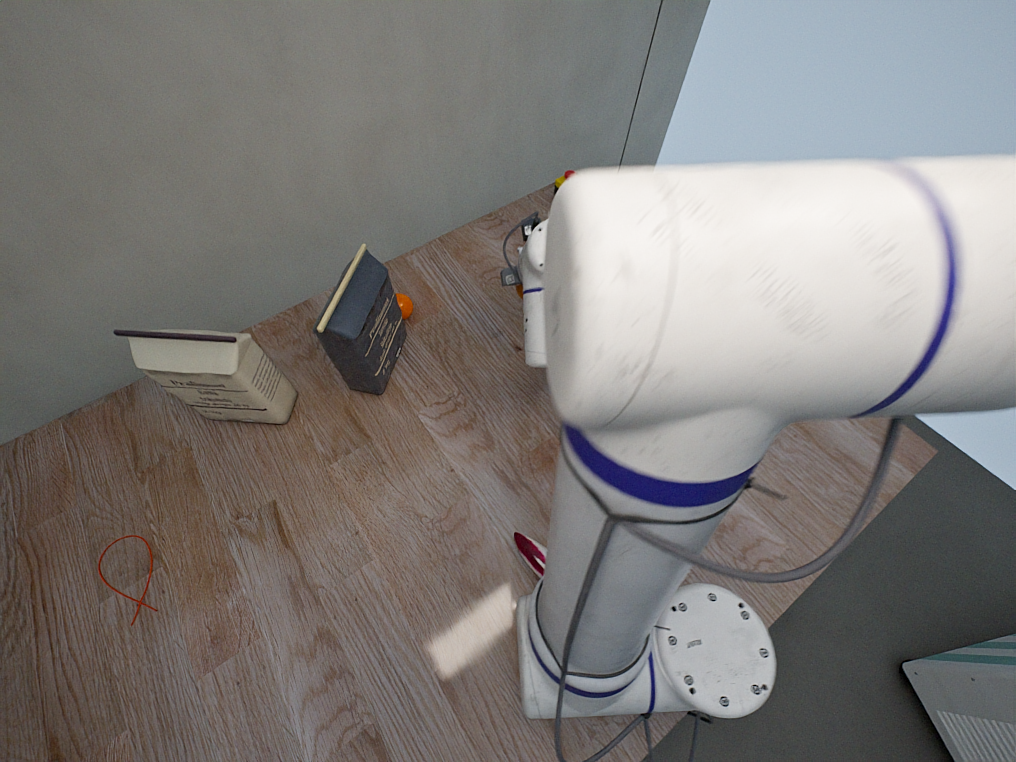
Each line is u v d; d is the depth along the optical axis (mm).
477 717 770
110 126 907
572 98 1604
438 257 1337
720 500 263
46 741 756
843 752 1297
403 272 1307
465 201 1647
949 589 1515
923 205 178
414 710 775
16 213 915
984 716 1125
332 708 778
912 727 1325
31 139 852
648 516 272
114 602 865
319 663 812
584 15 1389
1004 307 175
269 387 956
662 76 1805
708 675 564
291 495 970
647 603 364
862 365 184
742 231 173
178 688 793
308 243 1375
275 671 806
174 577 887
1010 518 1634
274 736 758
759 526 931
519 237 1380
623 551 308
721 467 234
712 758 1291
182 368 842
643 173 196
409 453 1018
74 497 970
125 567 897
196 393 923
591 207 180
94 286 1100
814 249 172
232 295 1345
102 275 1093
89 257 1049
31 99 815
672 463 234
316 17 984
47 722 770
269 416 1006
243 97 1008
